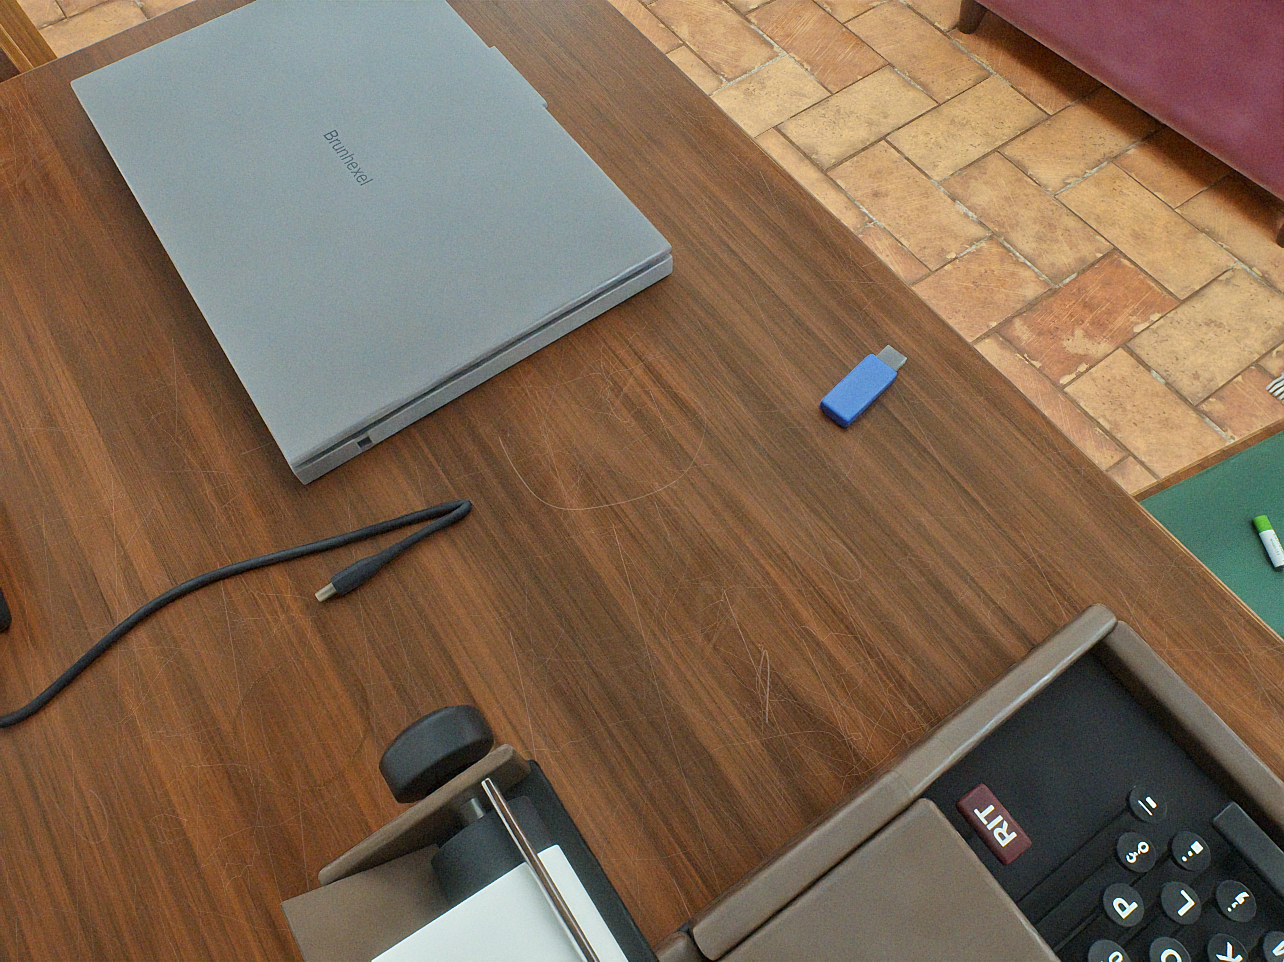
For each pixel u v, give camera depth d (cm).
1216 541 71.1
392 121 49.7
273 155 48.9
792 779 35.8
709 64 163.8
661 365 44.8
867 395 42.6
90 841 35.6
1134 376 131.1
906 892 26.3
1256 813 32.2
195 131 49.9
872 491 41.3
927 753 28.9
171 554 41.1
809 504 41.1
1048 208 145.9
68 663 39.0
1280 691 36.7
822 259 47.4
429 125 49.5
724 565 39.9
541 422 43.5
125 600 40.2
